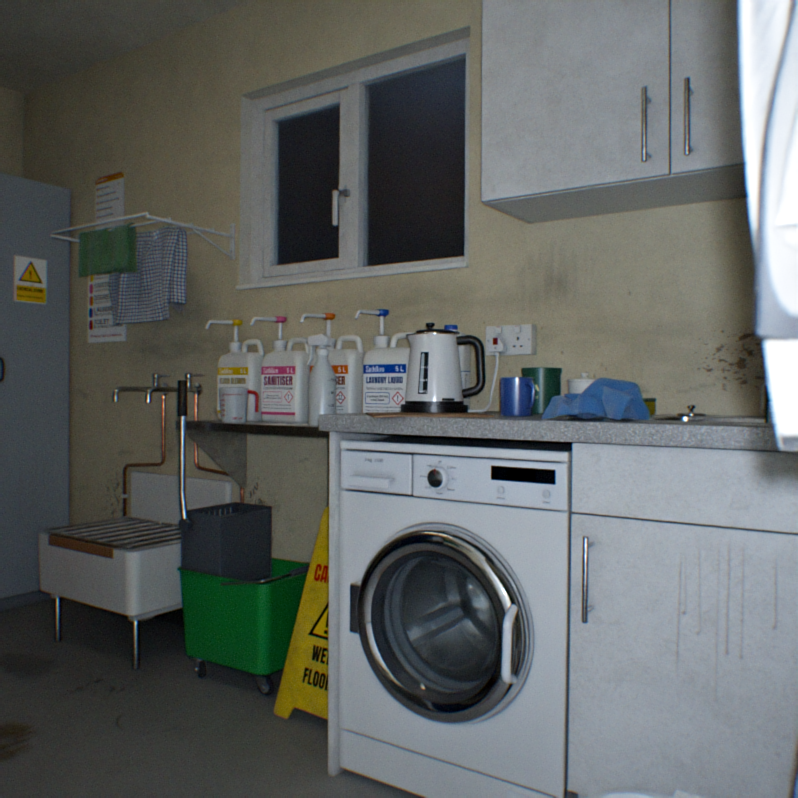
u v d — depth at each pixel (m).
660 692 1.414
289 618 2.406
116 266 2.759
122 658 2.674
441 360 1.946
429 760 1.732
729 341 1.886
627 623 1.449
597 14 1.763
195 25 2.997
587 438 1.452
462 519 1.679
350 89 2.634
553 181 1.828
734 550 1.341
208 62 2.954
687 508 1.386
